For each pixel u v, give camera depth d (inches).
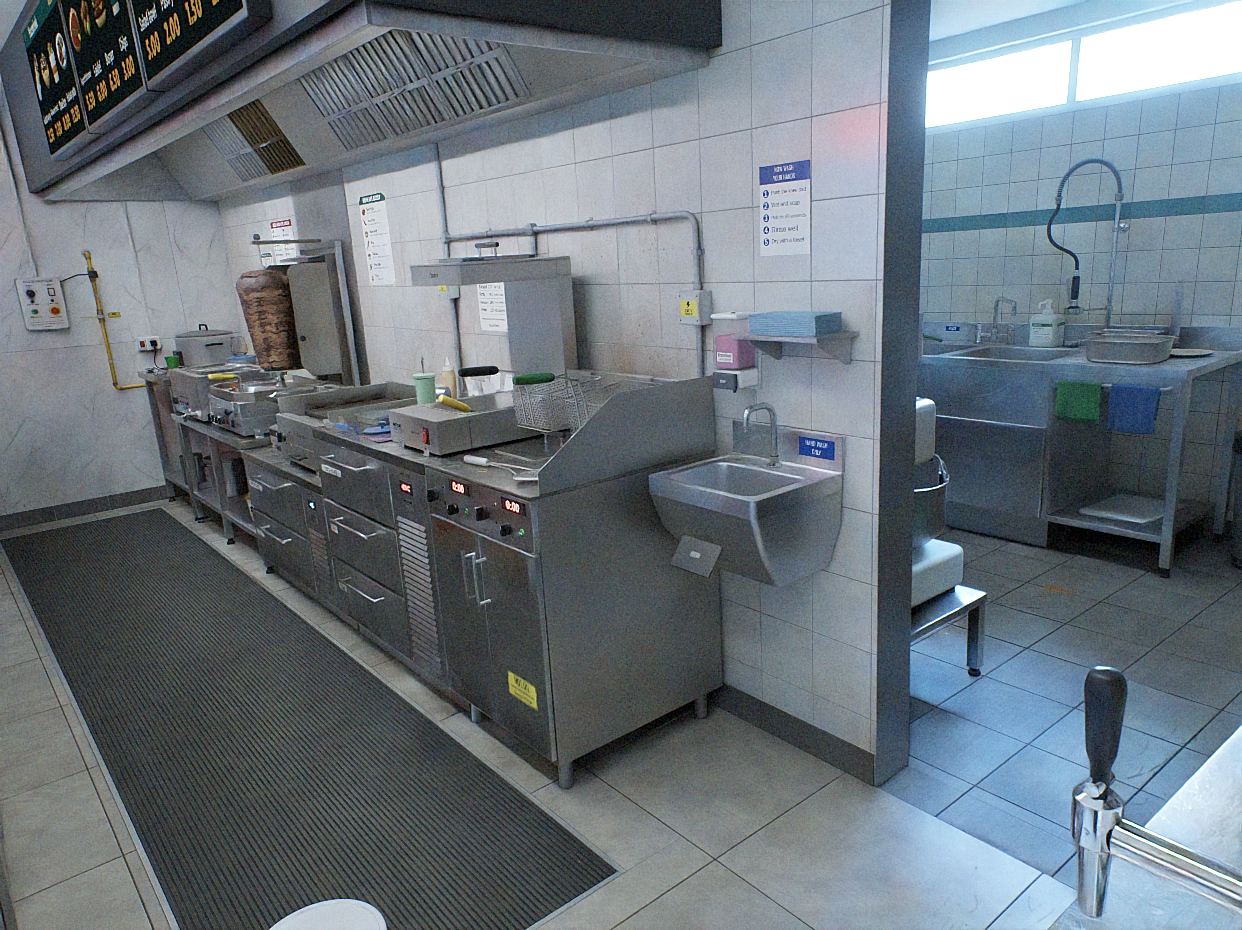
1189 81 157.27
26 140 197.58
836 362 89.27
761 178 91.87
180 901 86.06
